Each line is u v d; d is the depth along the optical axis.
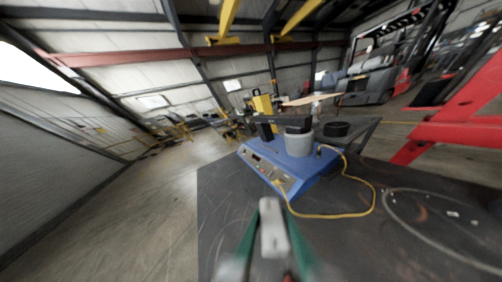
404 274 0.164
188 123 6.350
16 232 1.304
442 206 0.223
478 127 0.386
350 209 0.260
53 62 3.425
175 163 2.606
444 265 0.163
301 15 5.422
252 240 0.069
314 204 0.291
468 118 0.448
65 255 1.075
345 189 0.307
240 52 6.062
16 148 1.765
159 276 0.742
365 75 2.318
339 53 11.674
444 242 0.182
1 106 1.932
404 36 2.750
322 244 0.217
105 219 1.411
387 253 0.186
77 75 3.722
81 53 3.576
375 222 0.227
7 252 1.191
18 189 1.516
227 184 0.455
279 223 0.096
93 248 1.067
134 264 0.847
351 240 0.211
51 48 3.694
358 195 0.284
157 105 5.825
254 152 0.490
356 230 0.223
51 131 2.290
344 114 2.742
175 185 1.726
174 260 0.804
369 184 0.300
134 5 3.904
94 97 4.324
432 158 1.028
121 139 3.960
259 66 7.761
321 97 2.534
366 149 1.370
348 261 0.189
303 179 0.276
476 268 0.154
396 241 0.196
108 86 4.701
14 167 1.619
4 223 1.283
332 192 0.309
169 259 0.818
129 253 0.934
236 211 0.331
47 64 3.713
